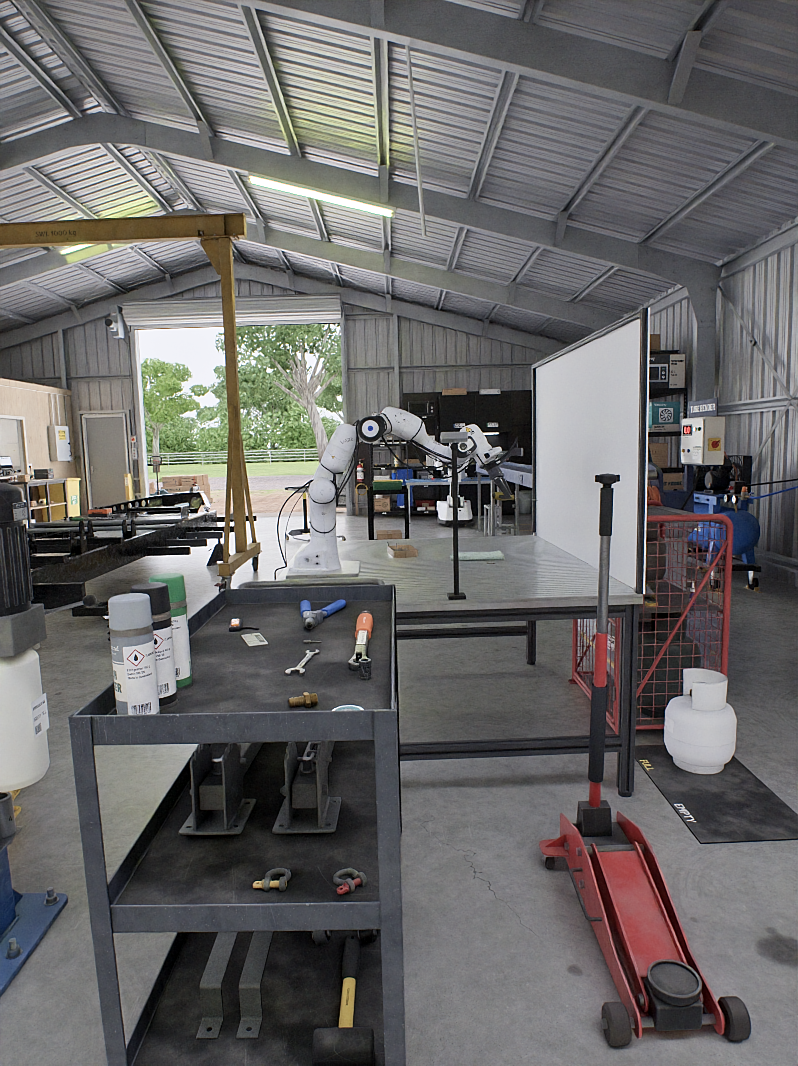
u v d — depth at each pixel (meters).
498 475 2.848
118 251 10.595
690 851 2.103
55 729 3.181
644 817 2.307
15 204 8.174
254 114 6.200
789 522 5.888
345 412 12.636
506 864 2.072
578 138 5.251
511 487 12.244
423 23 3.904
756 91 3.950
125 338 12.632
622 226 6.756
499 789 2.531
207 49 5.215
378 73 4.944
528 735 2.997
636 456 2.361
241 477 6.470
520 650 4.239
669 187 5.679
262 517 13.089
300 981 1.369
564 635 4.541
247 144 6.951
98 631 4.948
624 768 2.428
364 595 1.958
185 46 5.243
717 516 2.797
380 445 12.149
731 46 3.782
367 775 1.579
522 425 12.697
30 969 1.672
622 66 3.934
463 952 1.709
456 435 2.278
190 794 1.373
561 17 3.904
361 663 1.284
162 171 8.471
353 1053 1.145
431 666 3.979
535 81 4.638
